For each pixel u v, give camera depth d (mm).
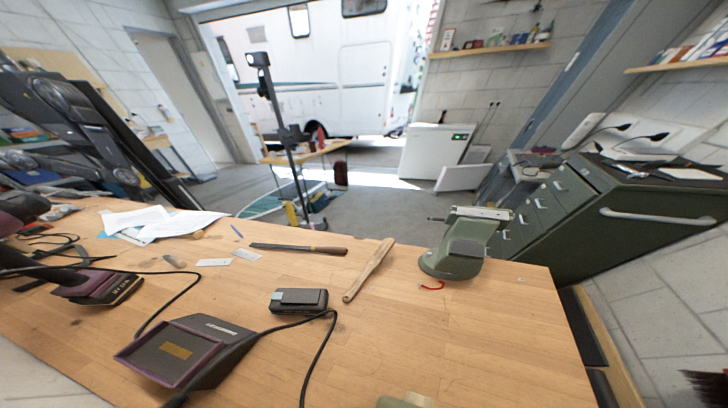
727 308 573
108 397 267
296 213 2542
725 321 567
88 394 270
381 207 2580
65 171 785
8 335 347
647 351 694
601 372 718
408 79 3804
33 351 322
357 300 376
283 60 3627
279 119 1200
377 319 343
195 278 441
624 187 644
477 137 2879
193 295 402
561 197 882
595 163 807
